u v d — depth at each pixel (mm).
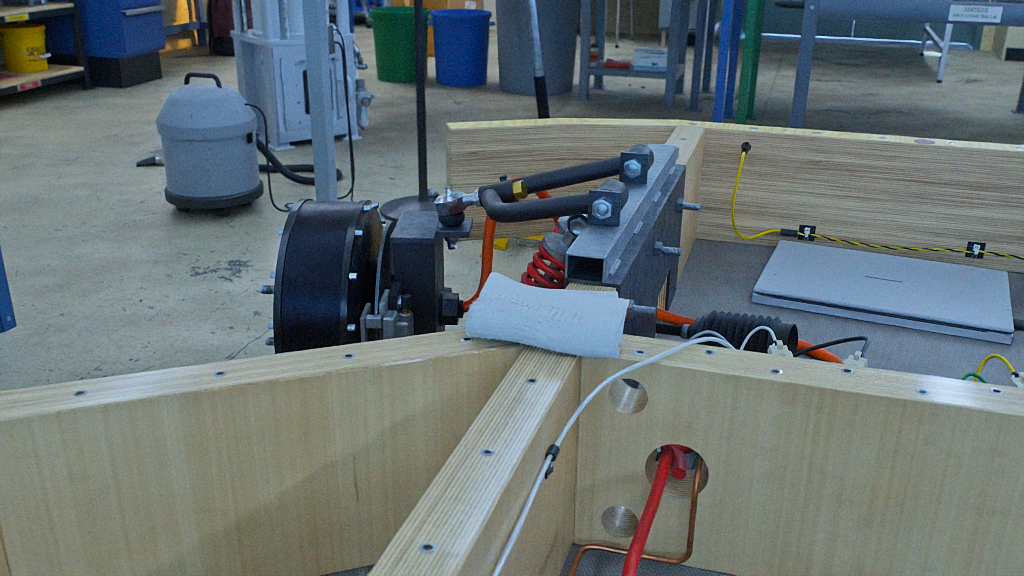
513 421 651
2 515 672
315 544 767
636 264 953
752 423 731
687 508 776
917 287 1322
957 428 686
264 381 702
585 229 940
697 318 1161
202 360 2415
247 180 3476
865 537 739
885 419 699
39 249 3150
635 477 780
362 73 6328
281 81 4299
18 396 676
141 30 5744
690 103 5335
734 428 737
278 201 3672
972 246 1439
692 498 755
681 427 751
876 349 1188
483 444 624
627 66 5520
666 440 759
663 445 832
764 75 6435
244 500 731
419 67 3361
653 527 792
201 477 712
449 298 1205
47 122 4881
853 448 715
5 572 685
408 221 1185
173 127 3317
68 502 685
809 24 2739
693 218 1489
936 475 703
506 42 5635
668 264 1212
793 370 727
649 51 5444
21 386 2278
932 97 5779
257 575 760
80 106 5253
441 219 1162
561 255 1031
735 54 5052
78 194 3727
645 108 5378
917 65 6903
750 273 1425
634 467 777
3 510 671
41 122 4879
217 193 3412
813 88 6010
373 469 760
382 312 1102
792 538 758
